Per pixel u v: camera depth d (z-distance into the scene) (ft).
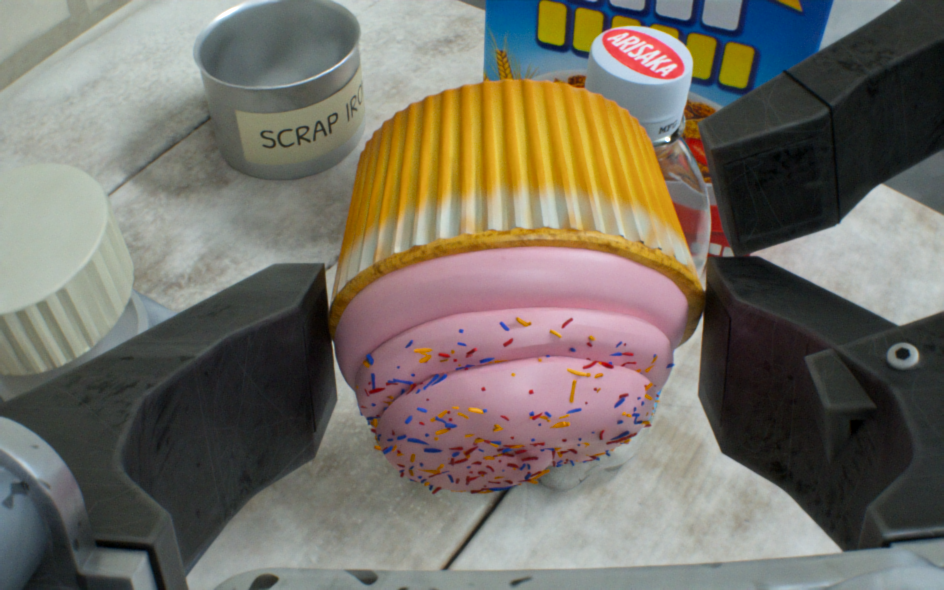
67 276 0.769
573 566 1.253
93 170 1.788
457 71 2.015
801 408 0.373
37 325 0.768
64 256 0.785
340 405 1.426
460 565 1.252
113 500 0.253
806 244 1.680
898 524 0.227
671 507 1.316
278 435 0.413
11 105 1.931
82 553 0.224
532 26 1.402
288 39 1.864
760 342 0.391
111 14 2.164
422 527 1.290
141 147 1.836
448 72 2.012
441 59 2.045
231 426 0.383
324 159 1.757
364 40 2.095
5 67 1.948
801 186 0.481
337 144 1.754
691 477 1.349
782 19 1.224
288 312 0.405
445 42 2.092
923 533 0.223
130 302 0.929
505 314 0.382
